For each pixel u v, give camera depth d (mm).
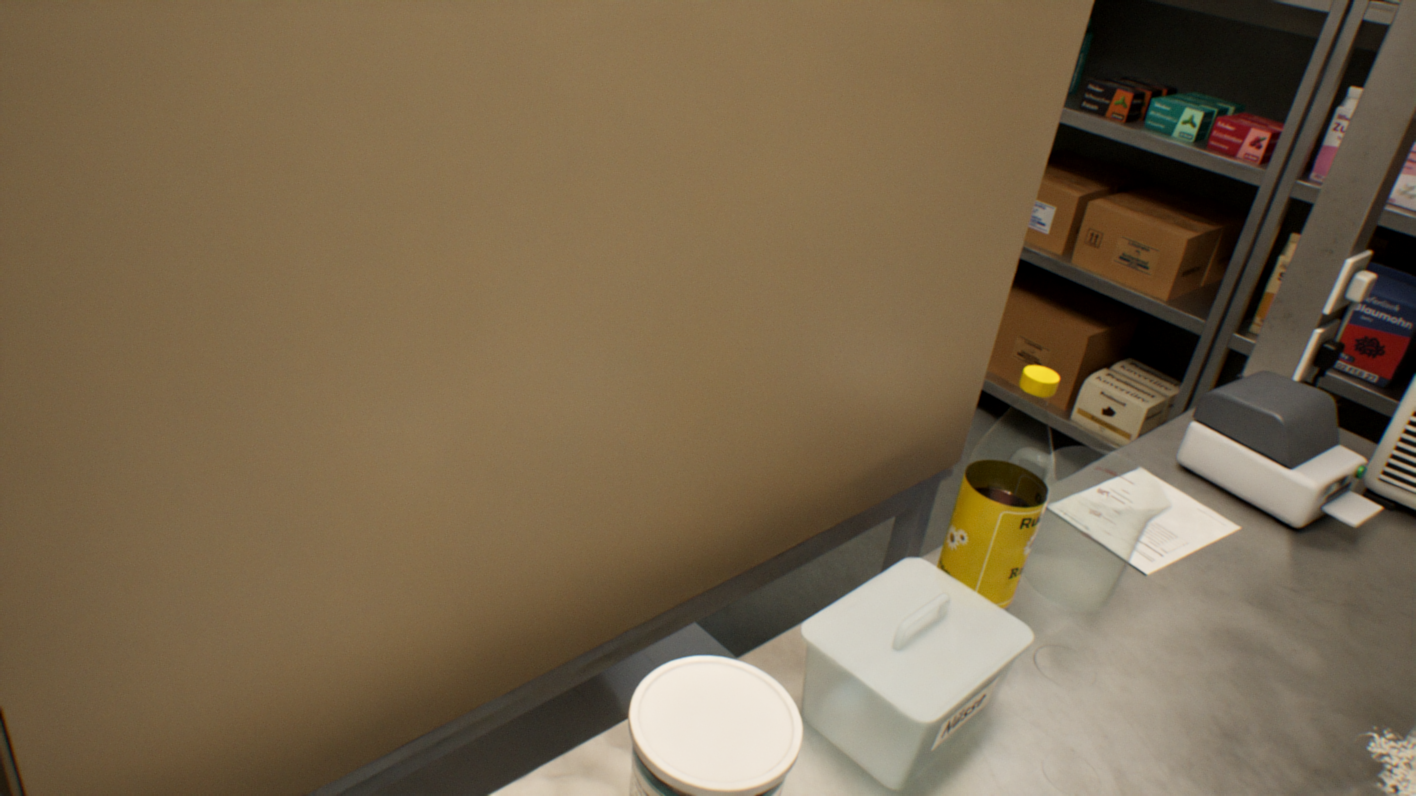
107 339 596
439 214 709
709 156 859
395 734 912
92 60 530
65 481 616
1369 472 1411
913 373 1255
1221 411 1375
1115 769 951
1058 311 3123
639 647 1143
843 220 1024
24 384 577
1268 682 1079
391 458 774
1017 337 3175
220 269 623
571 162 766
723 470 1074
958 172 1126
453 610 892
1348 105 2367
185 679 736
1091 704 1020
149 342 613
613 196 808
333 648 818
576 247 805
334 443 734
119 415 621
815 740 939
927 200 1109
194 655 732
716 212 895
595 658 1078
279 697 803
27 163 531
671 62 788
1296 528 1344
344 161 646
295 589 767
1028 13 1082
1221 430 1381
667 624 1161
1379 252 2600
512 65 696
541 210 766
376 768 924
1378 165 1408
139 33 539
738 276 953
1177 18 3027
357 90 631
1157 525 1308
